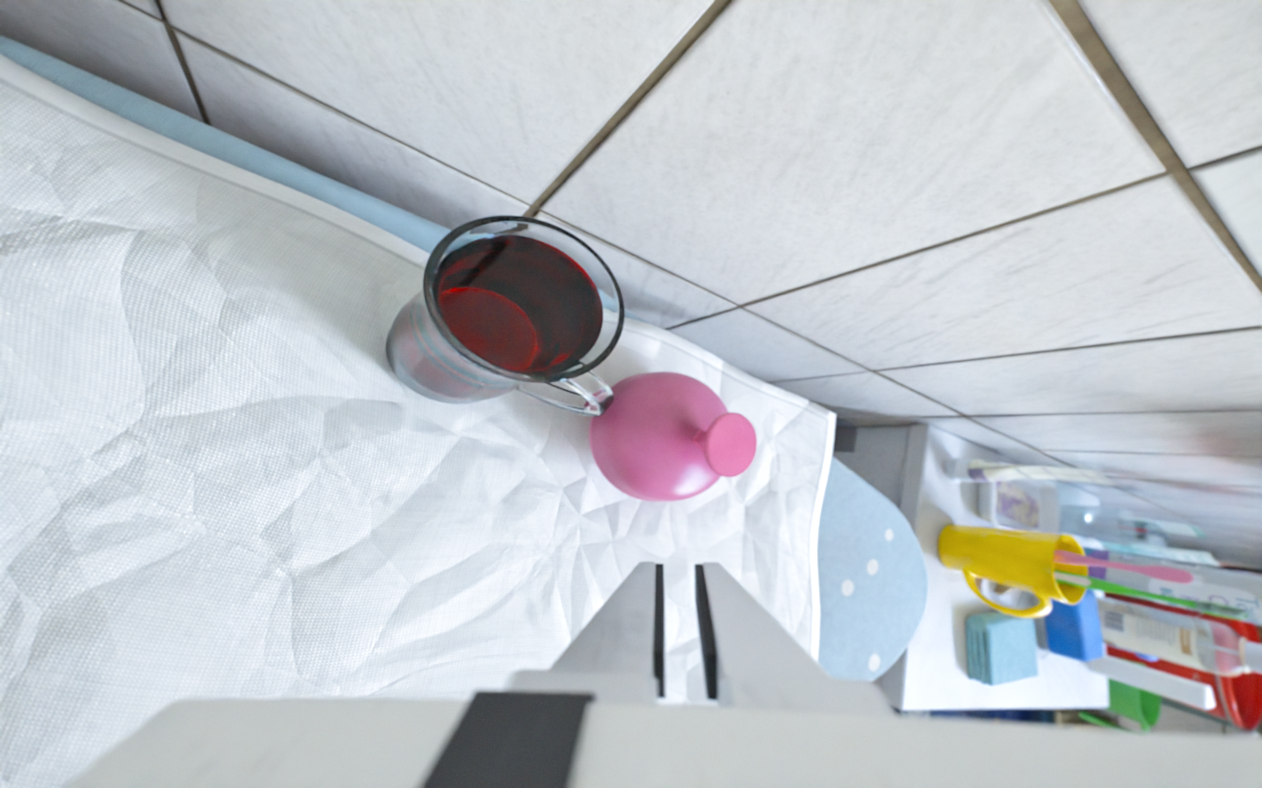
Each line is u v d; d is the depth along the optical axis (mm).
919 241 234
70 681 162
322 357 205
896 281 272
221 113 249
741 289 320
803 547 340
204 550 180
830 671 343
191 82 232
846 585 362
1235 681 1104
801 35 149
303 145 260
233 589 183
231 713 57
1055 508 634
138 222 181
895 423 575
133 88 245
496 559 233
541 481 249
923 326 319
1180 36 133
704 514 300
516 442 244
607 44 165
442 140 231
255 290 196
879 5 138
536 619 239
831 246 252
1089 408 405
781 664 79
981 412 472
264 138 262
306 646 192
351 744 52
